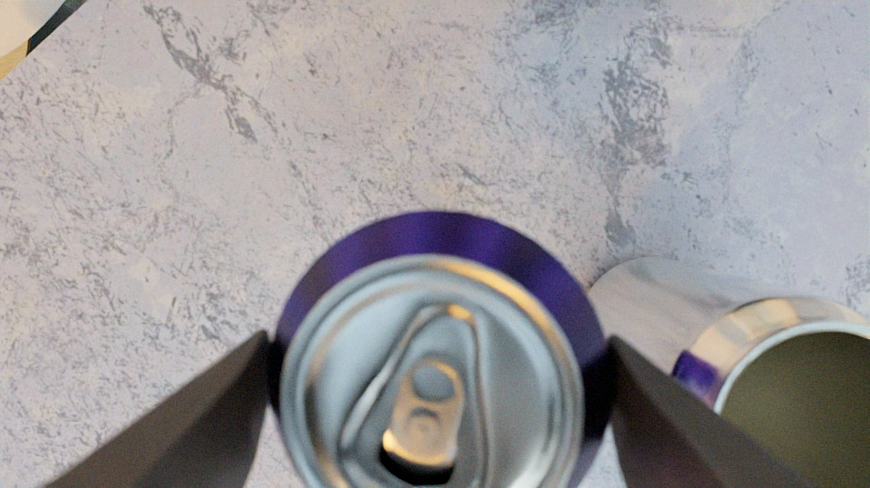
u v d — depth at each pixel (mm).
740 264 252
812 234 250
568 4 245
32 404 266
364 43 249
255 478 266
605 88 247
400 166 252
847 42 243
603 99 248
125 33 251
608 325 206
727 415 215
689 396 77
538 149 250
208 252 258
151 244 258
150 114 254
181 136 254
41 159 257
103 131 255
